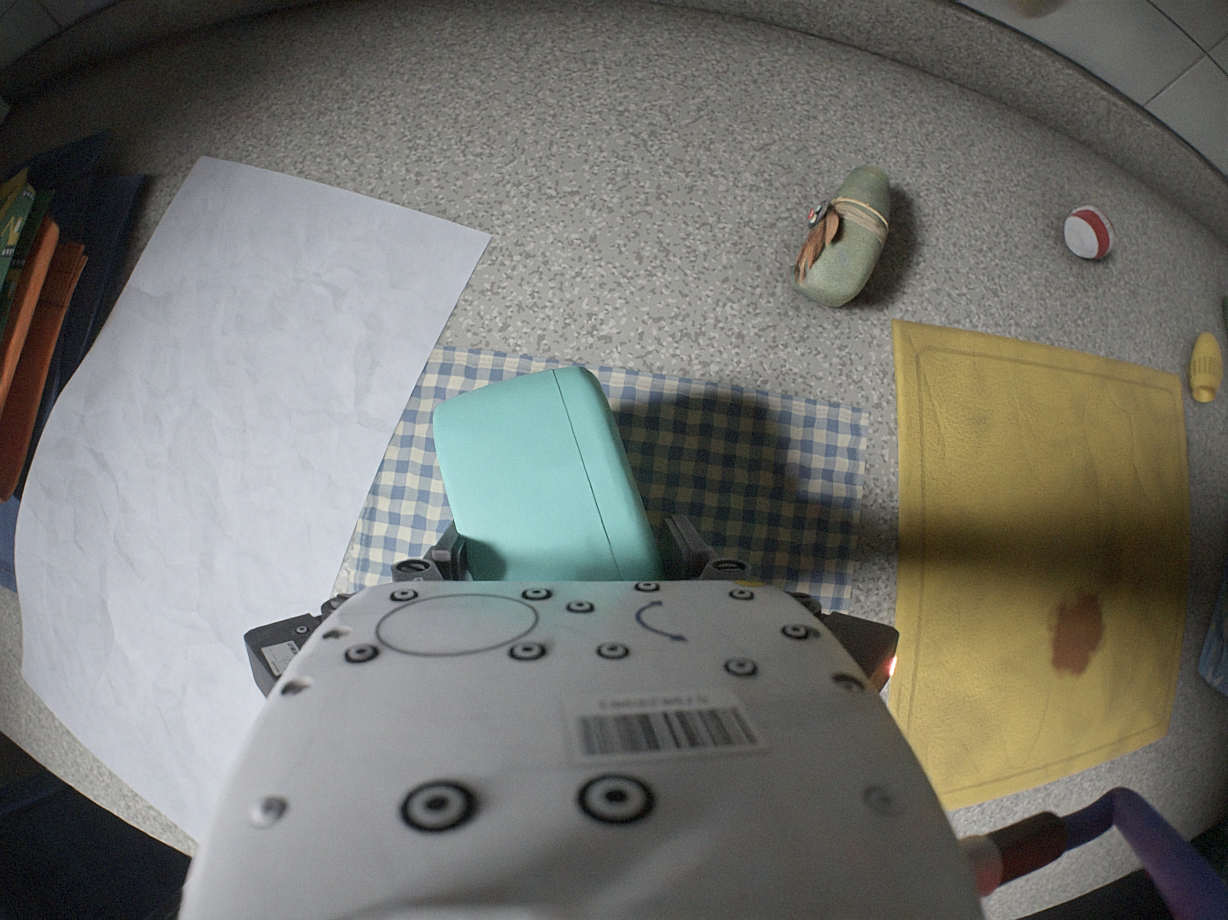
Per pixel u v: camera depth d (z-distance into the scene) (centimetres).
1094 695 28.8
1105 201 33.8
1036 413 30.5
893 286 31.2
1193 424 32.1
